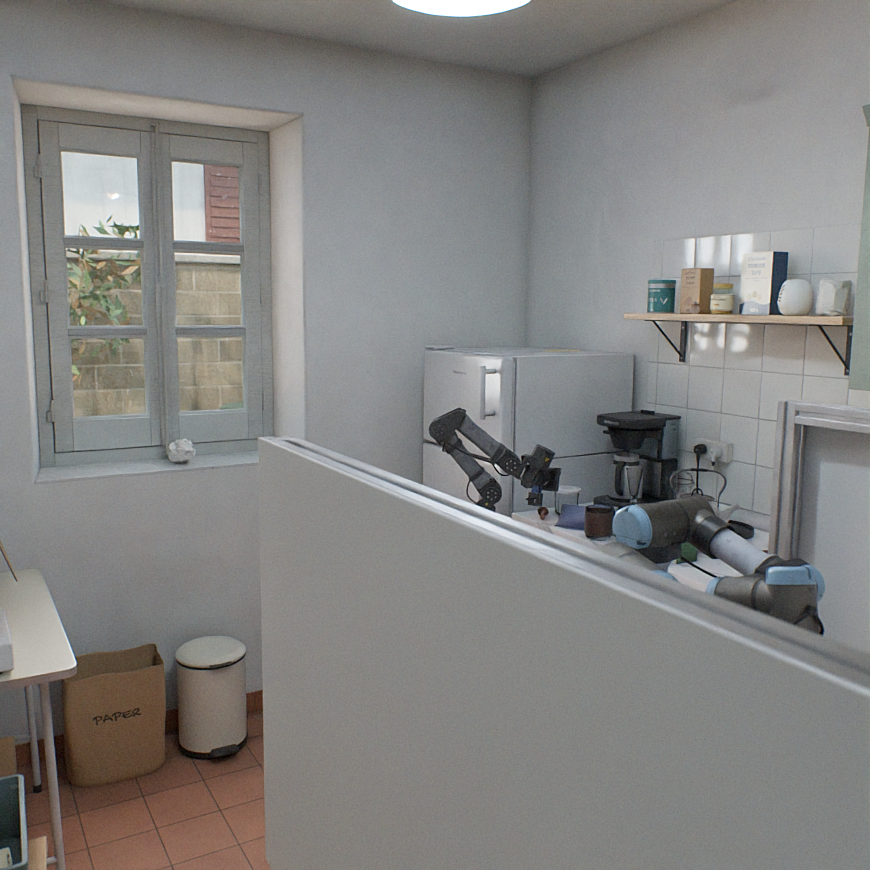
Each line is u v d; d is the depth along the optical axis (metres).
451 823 0.732
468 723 0.697
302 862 1.069
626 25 2.977
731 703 0.458
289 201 3.312
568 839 0.590
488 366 2.953
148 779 2.904
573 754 0.579
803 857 0.424
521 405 2.941
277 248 3.413
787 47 2.580
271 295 3.477
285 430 3.482
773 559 1.292
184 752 3.059
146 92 2.908
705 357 2.923
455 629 0.706
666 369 3.084
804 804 0.422
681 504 1.413
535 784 0.620
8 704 2.936
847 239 2.442
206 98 3.009
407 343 3.536
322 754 0.986
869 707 0.388
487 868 0.685
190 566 3.196
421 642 0.759
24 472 2.868
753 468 2.777
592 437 3.121
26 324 2.836
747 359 2.771
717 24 2.801
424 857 0.779
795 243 2.591
